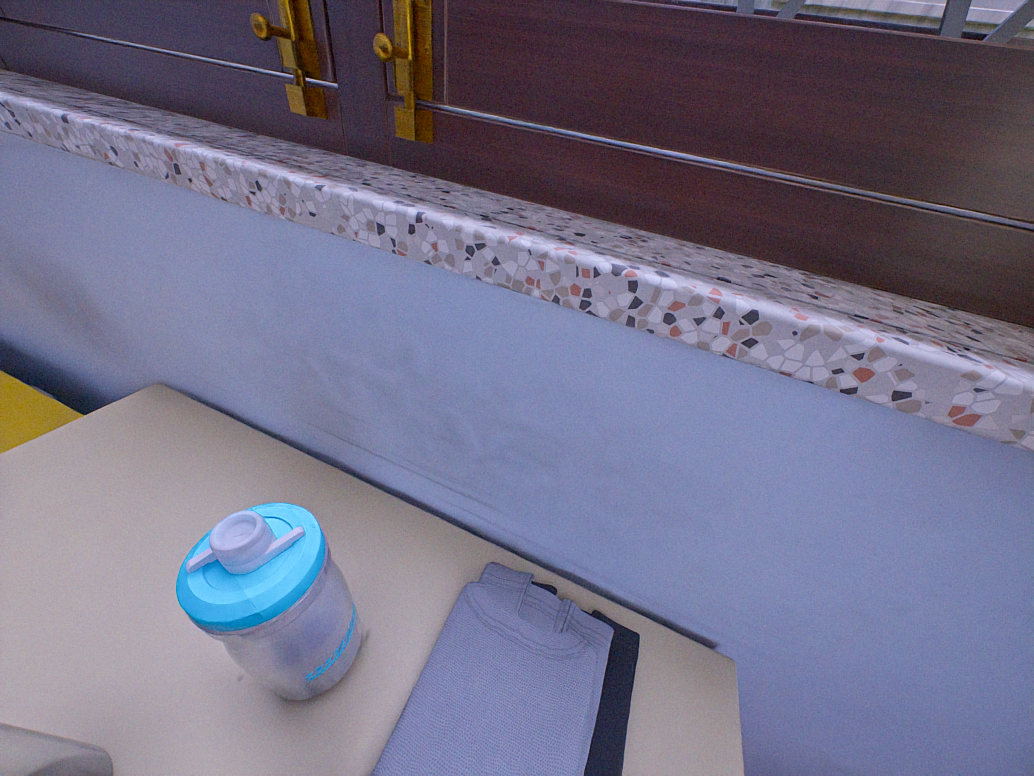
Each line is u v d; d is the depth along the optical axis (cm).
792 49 20.0
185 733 26.6
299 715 28.2
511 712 28.7
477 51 25.5
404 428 37.9
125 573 33.9
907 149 20.4
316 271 30.1
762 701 40.6
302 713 28.3
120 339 53.2
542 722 28.5
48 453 42.0
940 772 35.3
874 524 23.5
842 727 37.5
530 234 20.2
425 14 25.2
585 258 18.5
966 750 32.1
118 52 37.0
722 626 35.8
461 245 20.4
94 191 35.7
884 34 18.5
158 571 34.4
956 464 19.7
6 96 28.9
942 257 22.2
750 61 20.8
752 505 26.3
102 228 38.8
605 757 27.7
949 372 15.1
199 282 37.4
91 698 27.3
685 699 32.7
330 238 27.6
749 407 22.3
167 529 37.4
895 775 38.6
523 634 33.1
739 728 31.7
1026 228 20.8
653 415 25.3
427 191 24.8
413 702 28.9
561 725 28.3
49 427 56.9
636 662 33.7
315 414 43.4
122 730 26.3
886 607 26.8
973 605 24.0
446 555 39.6
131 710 27.1
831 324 16.1
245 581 18.8
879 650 29.5
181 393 52.3
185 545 36.5
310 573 20.2
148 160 26.2
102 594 32.4
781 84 20.8
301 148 30.3
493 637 32.5
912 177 20.9
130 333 50.7
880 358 15.8
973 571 22.7
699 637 38.4
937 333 17.3
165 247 36.3
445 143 29.7
